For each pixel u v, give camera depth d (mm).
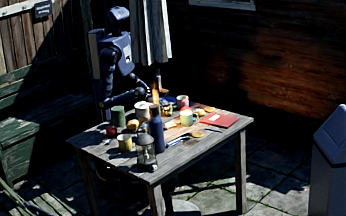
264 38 3751
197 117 2646
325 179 2498
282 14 3552
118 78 4660
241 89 4116
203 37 4165
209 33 4103
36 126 3325
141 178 2076
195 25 4171
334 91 3519
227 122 2638
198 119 2716
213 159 3700
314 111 3710
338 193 2465
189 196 3175
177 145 2393
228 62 4092
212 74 4268
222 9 3902
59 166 3585
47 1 3616
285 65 3718
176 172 2282
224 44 4044
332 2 3244
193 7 4101
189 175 3472
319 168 2589
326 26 3349
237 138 2727
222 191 3242
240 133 2700
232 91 4191
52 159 3550
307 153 3765
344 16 3228
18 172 3258
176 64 4527
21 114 3547
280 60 3732
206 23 4078
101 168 3062
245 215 2957
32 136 3324
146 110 2719
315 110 3701
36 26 3627
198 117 2652
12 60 3491
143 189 3111
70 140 2461
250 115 4166
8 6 3287
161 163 2221
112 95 3064
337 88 3494
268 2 3588
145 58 2309
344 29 3265
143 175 2098
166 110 2597
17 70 3467
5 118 3558
